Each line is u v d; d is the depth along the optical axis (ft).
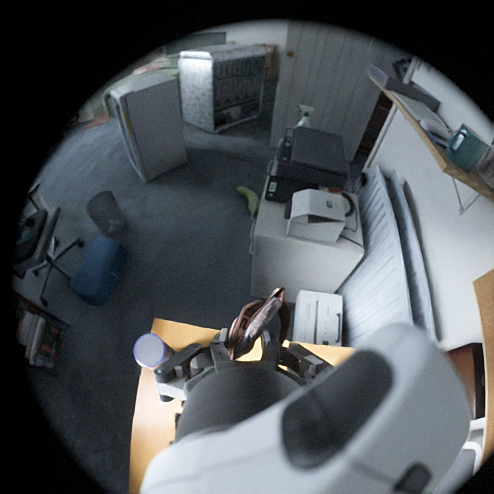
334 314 3.297
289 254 2.961
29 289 3.684
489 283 1.018
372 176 3.074
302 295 3.380
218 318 4.266
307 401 0.174
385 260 2.508
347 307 3.528
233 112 6.693
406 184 2.992
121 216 4.656
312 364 0.555
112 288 4.152
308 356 0.590
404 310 1.988
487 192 1.233
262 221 2.751
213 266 4.712
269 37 7.891
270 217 2.795
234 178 5.954
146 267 4.489
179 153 5.589
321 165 2.978
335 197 2.490
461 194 1.824
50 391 2.916
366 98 4.919
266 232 2.686
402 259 2.179
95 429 2.905
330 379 0.177
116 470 2.641
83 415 2.953
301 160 2.962
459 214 1.863
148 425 1.378
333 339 3.135
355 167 7.039
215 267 4.709
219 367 0.469
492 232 1.421
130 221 4.940
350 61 3.876
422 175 2.558
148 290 4.285
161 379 0.450
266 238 2.712
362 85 4.474
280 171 3.123
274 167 3.605
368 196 3.209
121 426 3.080
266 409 0.268
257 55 5.118
